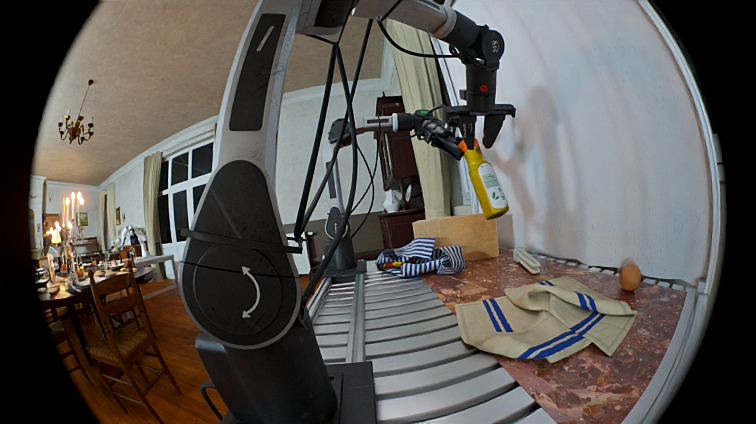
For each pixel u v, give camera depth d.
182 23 1.009
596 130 0.252
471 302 0.326
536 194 0.482
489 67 0.265
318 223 3.578
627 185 0.202
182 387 0.640
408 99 1.795
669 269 0.093
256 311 0.081
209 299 0.071
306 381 0.101
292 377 0.096
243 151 0.100
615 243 0.240
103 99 0.925
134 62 0.956
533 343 0.158
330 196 0.601
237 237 0.081
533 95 0.404
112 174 3.024
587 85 0.237
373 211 3.627
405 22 0.211
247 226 0.083
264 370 0.088
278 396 0.088
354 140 0.264
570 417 0.060
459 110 0.357
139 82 1.338
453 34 0.221
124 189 3.241
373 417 0.111
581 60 0.223
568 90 0.285
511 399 0.113
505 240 0.647
